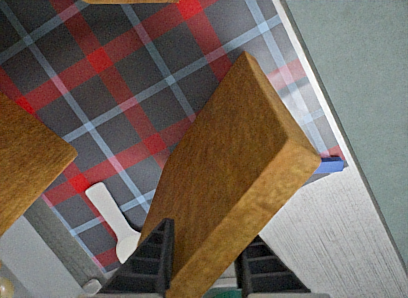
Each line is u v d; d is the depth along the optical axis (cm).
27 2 34.5
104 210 41.7
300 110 37.0
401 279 44.6
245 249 14.8
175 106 37.6
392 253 43.2
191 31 34.6
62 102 38.2
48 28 35.3
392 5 106.8
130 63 36.2
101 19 34.7
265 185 12.5
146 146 39.6
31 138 36.0
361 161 126.5
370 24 109.2
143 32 34.9
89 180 41.6
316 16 109.2
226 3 33.5
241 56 33.5
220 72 36.0
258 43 34.7
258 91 19.6
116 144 39.7
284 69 35.5
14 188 29.8
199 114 37.0
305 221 42.2
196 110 37.6
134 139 39.3
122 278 13.4
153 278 13.2
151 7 34.0
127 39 35.3
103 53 35.9
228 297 44.0
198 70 36.0
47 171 34.1
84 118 38.7
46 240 45.5
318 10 108.6
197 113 37.8
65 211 43.5
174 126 38.5
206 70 36.0
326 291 46.0
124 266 13.8
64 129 39.4
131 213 43.0
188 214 18.0
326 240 43.0
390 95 117.0
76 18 34.8
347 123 121.5
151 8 34.0
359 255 43.6
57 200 43.0
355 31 110.2
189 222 17.1
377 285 45.1
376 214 41.3
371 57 112.9
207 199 16.5
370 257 43.6
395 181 128.6
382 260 43.6
